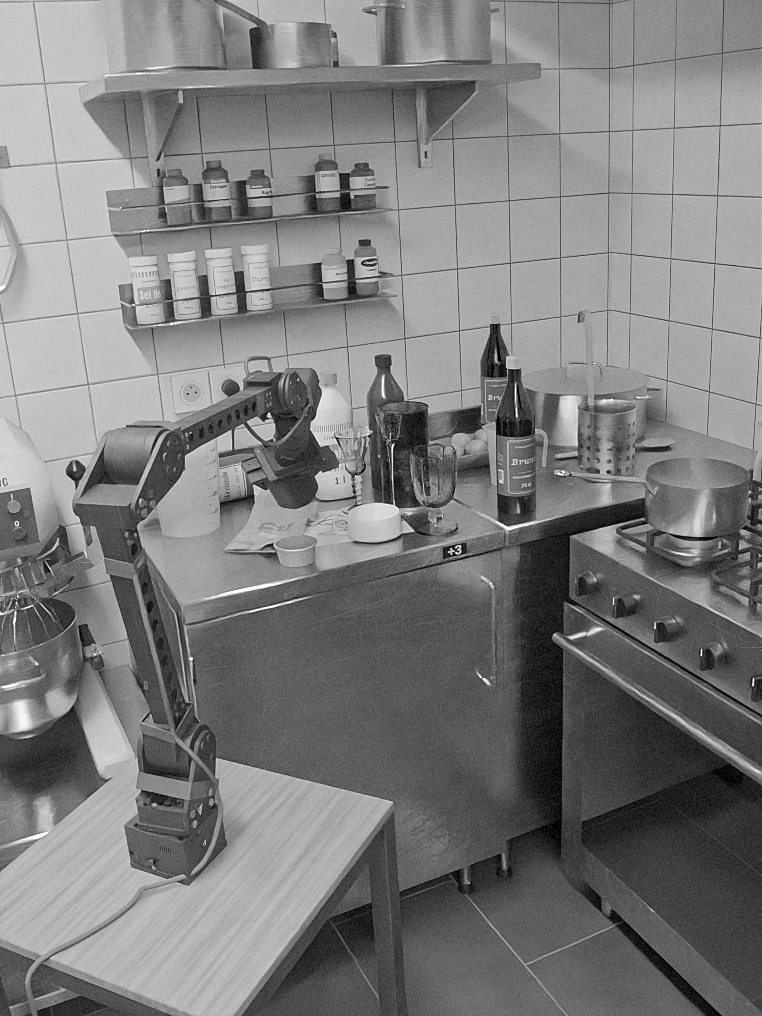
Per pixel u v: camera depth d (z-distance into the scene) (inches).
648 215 95.81
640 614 67.98
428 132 88.18
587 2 92.95
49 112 75.93
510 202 95.37
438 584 73.11
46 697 71.50
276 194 85.27
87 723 77.63
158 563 71.18
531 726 82.72
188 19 69.00
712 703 61.98
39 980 73.47
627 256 99.84
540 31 91.72
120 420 85.08
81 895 49.69
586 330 82.40
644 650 67.69
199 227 83.40
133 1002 44.01
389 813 55.44
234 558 71.28
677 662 65.29
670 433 94.74
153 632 47.21
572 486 81.87
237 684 68.19
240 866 51.26
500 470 75.86
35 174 76.76
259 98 82.52
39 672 70.52
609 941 81.50
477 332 97.79
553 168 96.36
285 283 87.85
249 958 45.17
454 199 92.76
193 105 80.41
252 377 59.27
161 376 85.55
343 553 71.02
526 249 97.57
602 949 80.72
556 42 92.74
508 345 99.74
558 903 86.10
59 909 48.78
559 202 97.70
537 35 91.71
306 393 62.04
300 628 69.11
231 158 82.93
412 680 74.53
